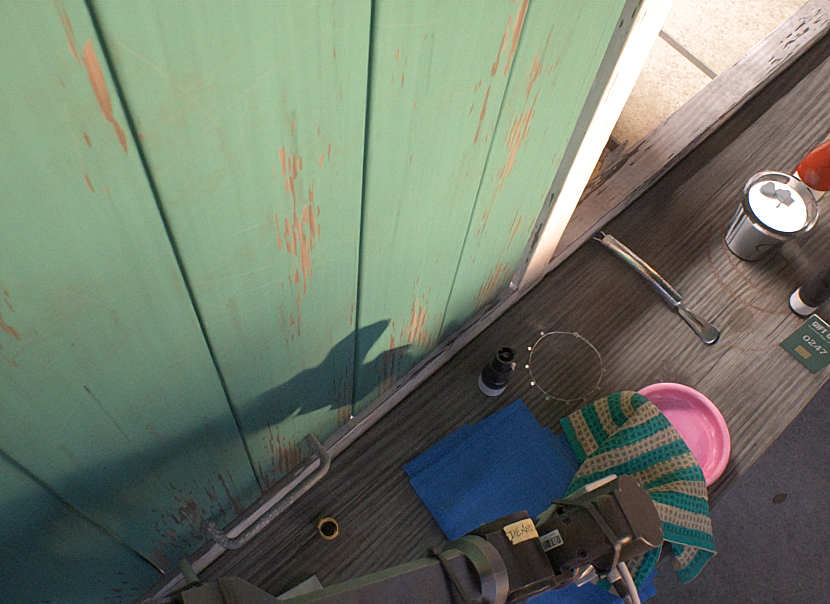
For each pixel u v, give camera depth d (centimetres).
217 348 51.7
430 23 41.3
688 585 180.4
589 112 69.7
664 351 100.4
